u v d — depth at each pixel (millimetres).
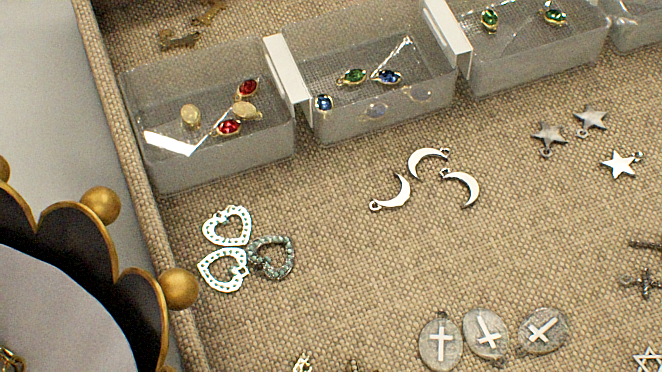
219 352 291
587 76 348
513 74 348
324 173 326
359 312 298
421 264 307
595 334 294
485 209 318
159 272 277
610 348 292
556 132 333
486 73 348
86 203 255
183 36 358
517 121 337
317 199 320
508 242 311
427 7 335
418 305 299
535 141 332
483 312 296
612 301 300
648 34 358
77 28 367
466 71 335
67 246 264
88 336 259
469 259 308
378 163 328
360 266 307
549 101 342
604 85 345
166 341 240
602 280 304
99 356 258
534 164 327
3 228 268
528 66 350
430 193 321
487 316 296
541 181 324
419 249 310
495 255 309
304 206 319
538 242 311
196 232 314
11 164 334
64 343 264
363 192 322
